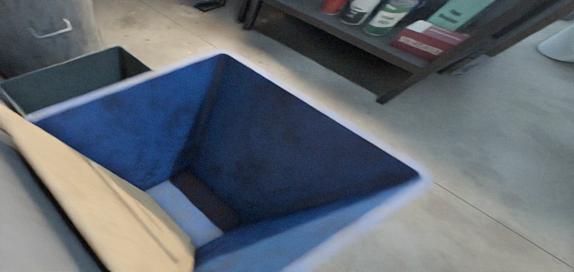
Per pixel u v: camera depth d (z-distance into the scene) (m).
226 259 0.385
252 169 0.528
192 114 0.501
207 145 0.620
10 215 0.139
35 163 0.189
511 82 1.086
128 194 0.408
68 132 0.355
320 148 0.347
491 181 0.846
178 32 1.277
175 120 0.488
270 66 1.144
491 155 0.898
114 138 0.433
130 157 0.536
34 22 0.507
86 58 0.585
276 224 0.449
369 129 0.959
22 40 0.537
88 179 0.282
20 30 0.514
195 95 0.441
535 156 0.896
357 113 1.000
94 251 0.235
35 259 0.125
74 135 0.369
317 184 0.401
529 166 0.875
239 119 0.446
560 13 0.812
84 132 0.374
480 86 1.074
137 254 0.202
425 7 1.037
